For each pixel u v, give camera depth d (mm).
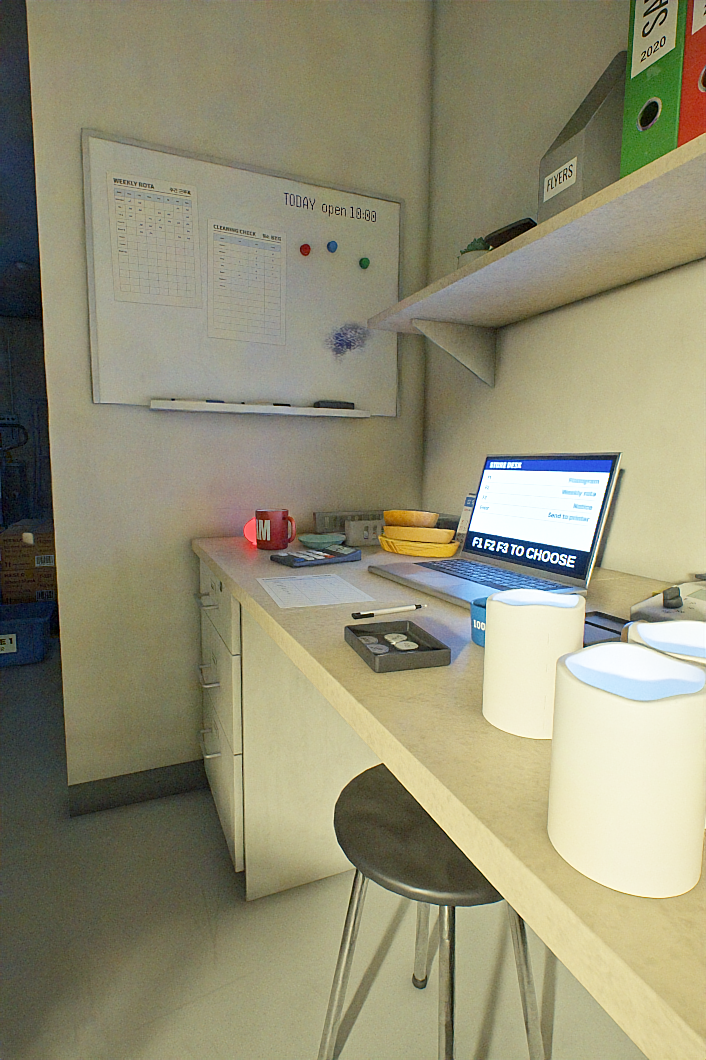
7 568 2968
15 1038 892
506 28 1315
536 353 1263
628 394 1043
